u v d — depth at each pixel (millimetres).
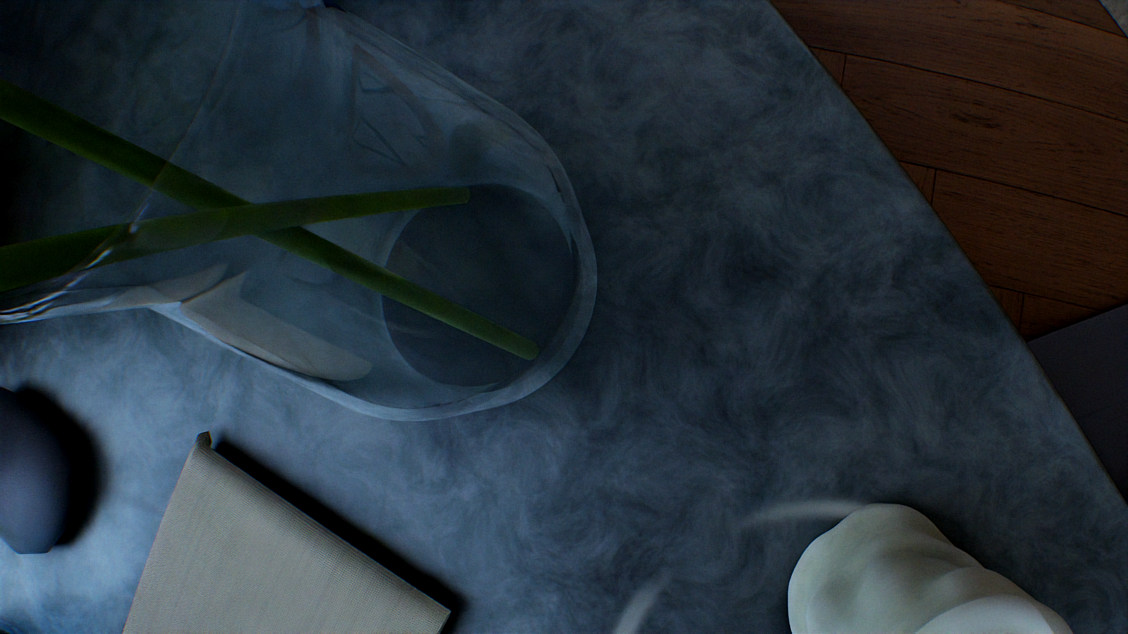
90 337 274
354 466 274
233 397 274
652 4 272
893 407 273
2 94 85
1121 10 1139
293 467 274
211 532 260
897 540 247
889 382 272
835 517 273
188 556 260
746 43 272
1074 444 272
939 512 273
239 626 260
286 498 274
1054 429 272
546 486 273
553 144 272
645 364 273
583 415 273
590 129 272
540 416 273
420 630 260
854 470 273
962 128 1148
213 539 260
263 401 274
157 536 262
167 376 274
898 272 272
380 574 261
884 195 272
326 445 274
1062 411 272
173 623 261
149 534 274
